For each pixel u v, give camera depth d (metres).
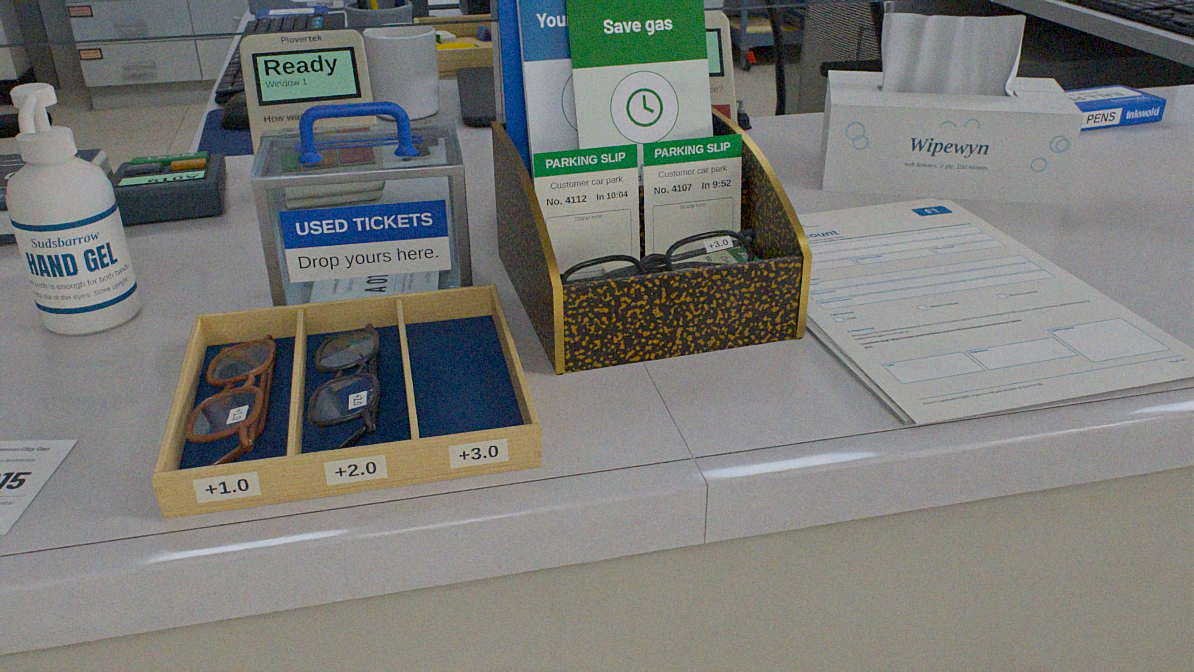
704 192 0.689
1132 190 0.892
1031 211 0.850
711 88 0.935
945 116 0.847
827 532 0.592
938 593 0.638
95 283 0.652
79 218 0.632
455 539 0.501
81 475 0.531
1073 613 0.678
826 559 0.602
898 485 0.551
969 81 0.887
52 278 0.642
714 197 0.692
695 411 0.582
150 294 0.720
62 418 0.579
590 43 0.692
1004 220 0.833
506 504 0.507
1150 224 0.823
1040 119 0.834
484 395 0.589
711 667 0.623
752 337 0.645
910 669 0.666
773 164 0.959
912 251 0.766
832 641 0.637
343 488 0.514
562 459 0.541
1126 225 0.822
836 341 0.643
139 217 0.828
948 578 0.634
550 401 0.592
